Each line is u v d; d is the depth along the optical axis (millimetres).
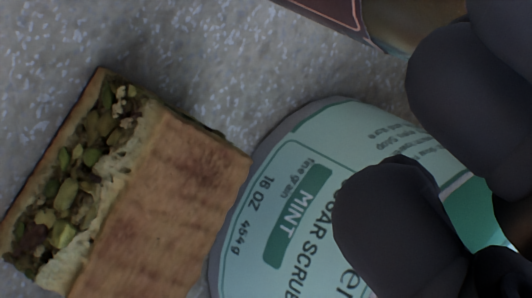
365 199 125
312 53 415
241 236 405
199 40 369
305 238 392
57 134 341
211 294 425
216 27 373
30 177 337
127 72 352
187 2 359
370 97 453
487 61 117
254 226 402
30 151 335
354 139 406
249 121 404
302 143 408
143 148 324
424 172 132
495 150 118
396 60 456
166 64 363
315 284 388
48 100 333
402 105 472
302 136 410
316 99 428
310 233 391
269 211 401
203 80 378
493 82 117
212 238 359
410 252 124
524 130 117
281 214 398
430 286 124
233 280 411
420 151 401
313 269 389
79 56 335
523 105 117
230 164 352
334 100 429
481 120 117
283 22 396
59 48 328
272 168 406
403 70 463
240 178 359
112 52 344
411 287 124
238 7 377
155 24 352
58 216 329
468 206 376
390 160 132
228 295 416
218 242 412
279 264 397
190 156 336
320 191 395
